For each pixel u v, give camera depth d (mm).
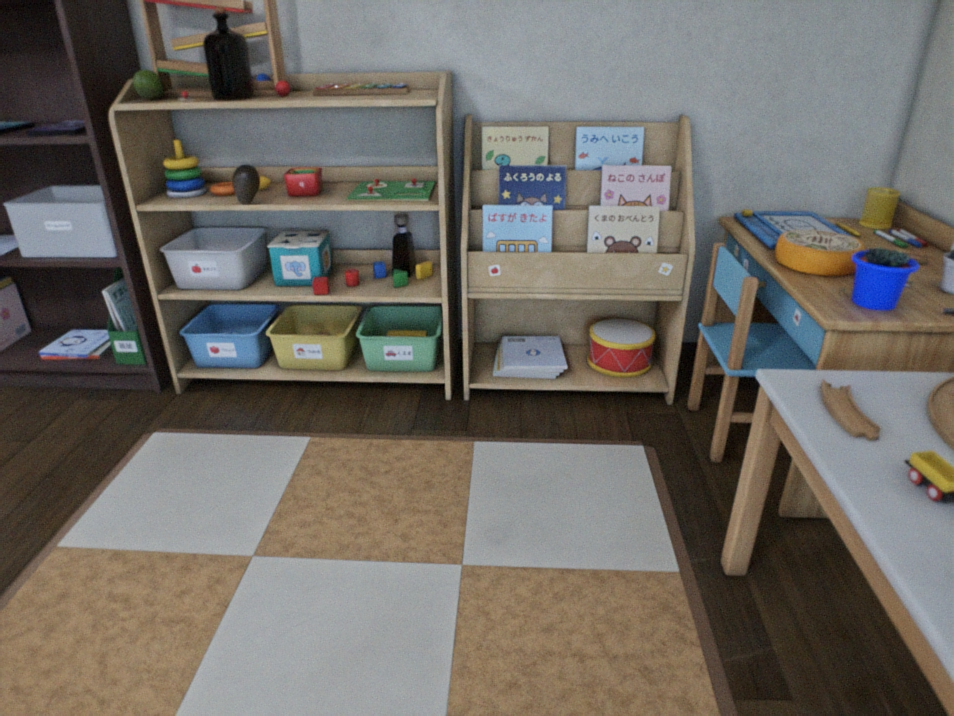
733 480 1606
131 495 1565
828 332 1270
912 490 852
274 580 1322
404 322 2126
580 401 1948
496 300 2115
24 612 1247
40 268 2154
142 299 1904
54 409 1938
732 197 1933
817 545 1401
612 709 1063
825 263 1438
